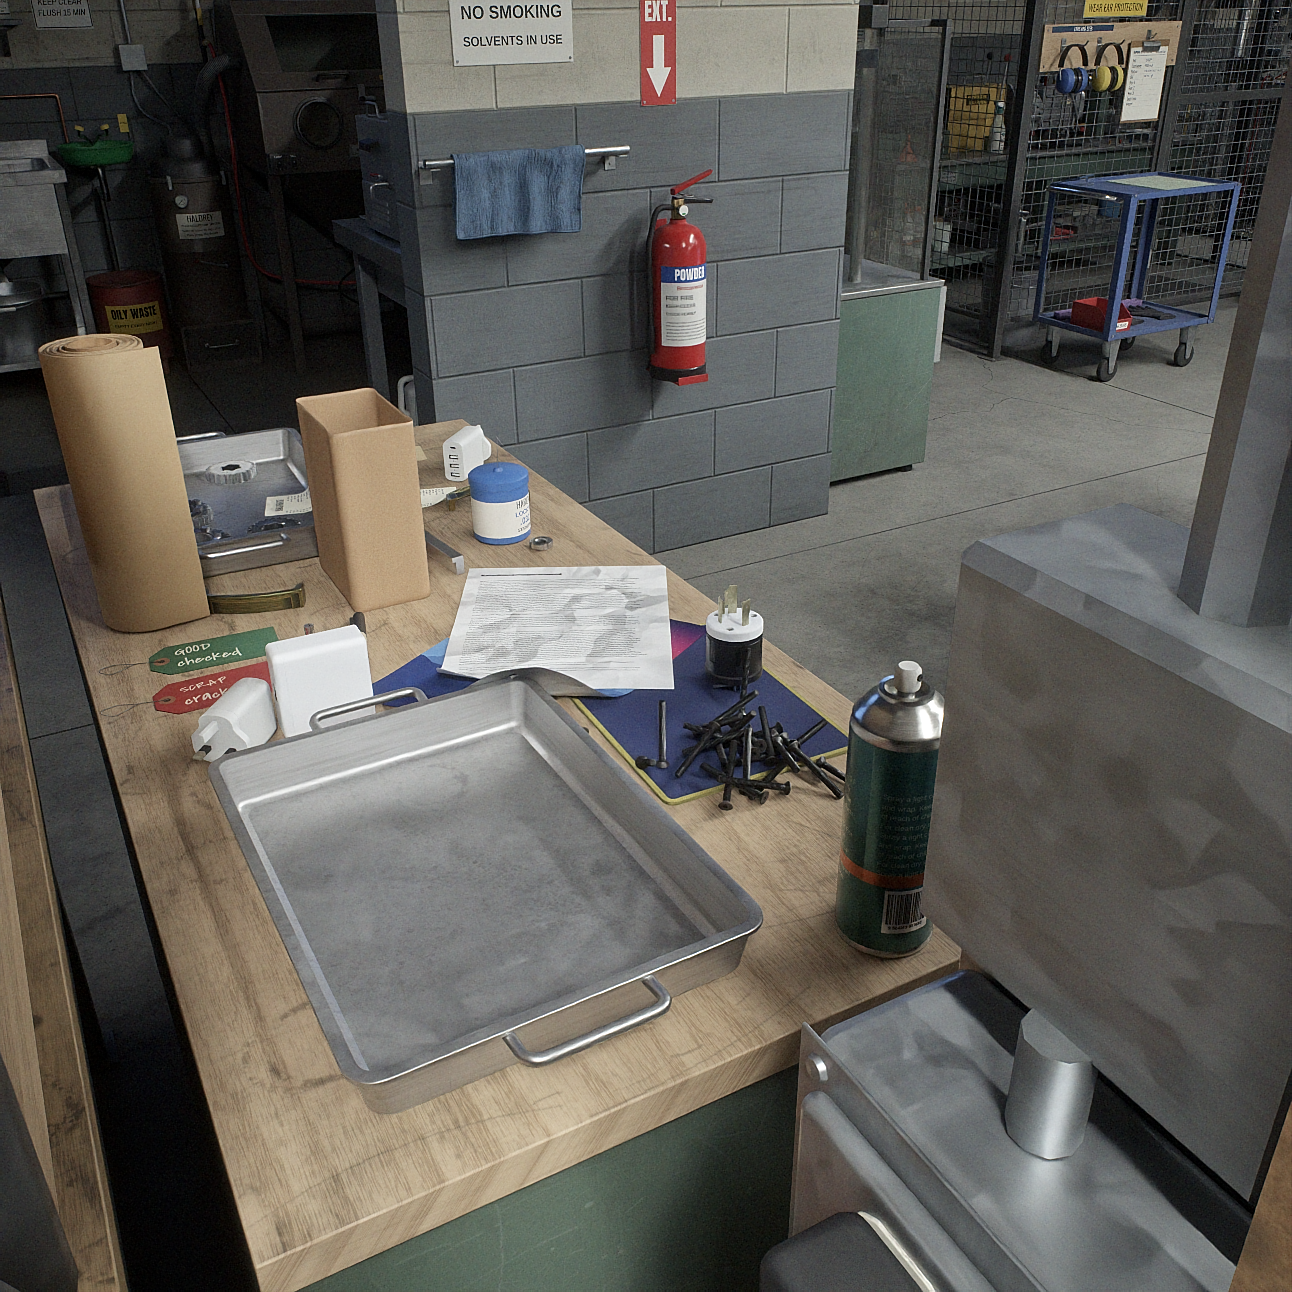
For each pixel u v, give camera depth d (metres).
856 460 4.043
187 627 1.234
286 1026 0.752
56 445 4.562
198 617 1.241
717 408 3.502
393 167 2.941
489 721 1.038
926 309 3.925
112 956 2.112
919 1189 0.269
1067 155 6.569
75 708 2.857
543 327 3.144
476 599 1.281
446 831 0.920
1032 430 4.577
